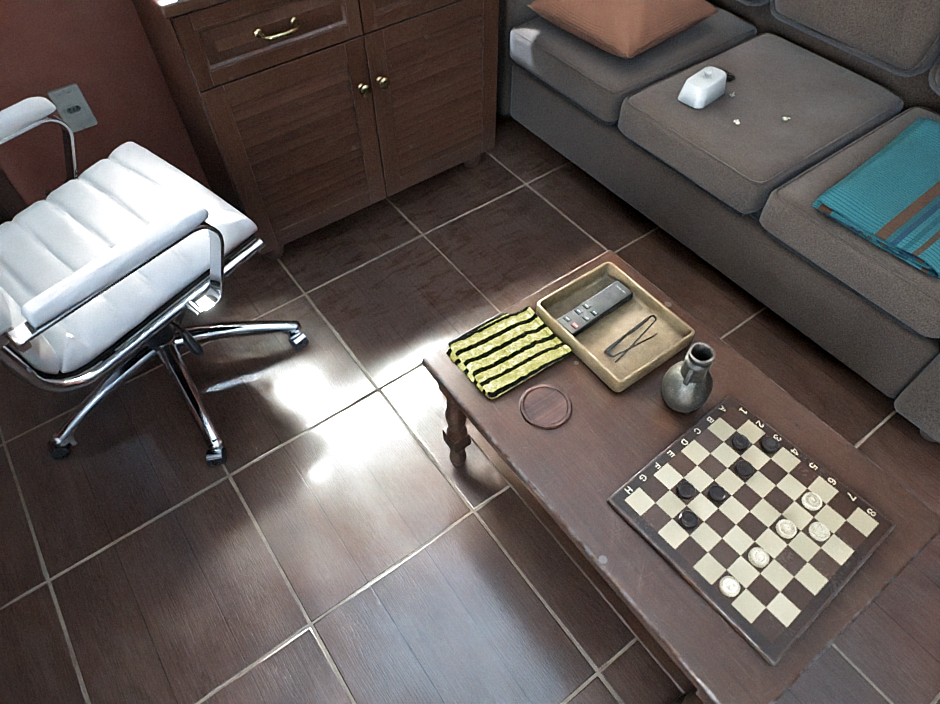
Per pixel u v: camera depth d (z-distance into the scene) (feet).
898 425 5.254
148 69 5.714
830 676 4.147
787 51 6.090
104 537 4.766
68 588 4.545
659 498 3.388
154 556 4.675
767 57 5.992
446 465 5.086
